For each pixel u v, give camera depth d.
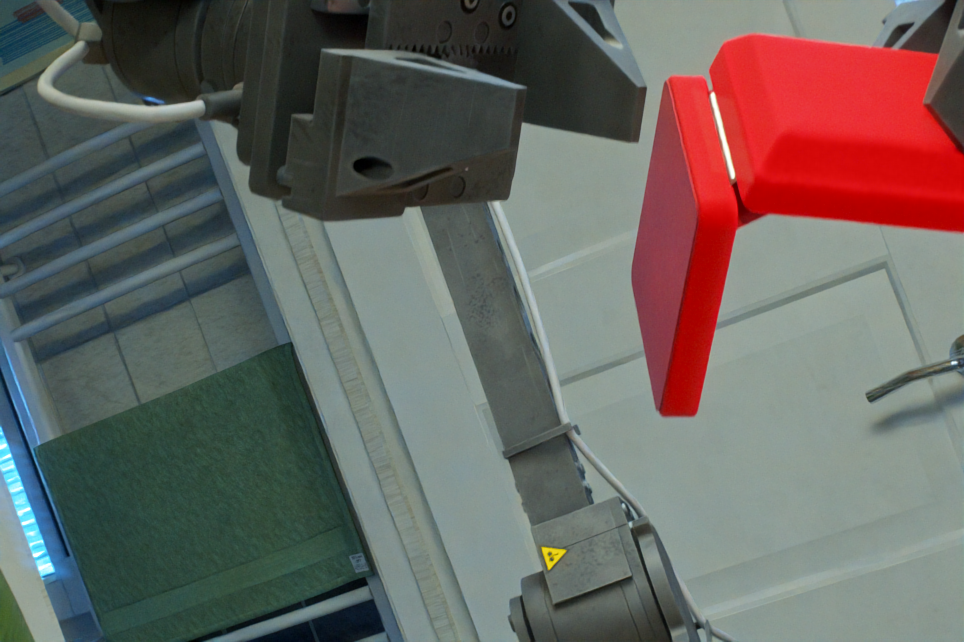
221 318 3.303
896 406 2.559
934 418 2.549
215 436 3.203
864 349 2.566
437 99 0.580
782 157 0.525
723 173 0.540
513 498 2.770
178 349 3.344
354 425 2.902
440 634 2.875
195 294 3.318
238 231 3.170
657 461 2.688
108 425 3.286
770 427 2.624
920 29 0.583
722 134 0.550
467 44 0.628
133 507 3.282
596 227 2.687
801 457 2.613
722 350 2.640
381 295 2.807
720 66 0.561
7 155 3.434
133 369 3.386
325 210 0.588
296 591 3.185
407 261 2.786
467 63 0.630
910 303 2.532
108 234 3.257
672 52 2.615
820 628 2.625
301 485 3.163
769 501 2.636
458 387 2.779
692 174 0.540
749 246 2.601
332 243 2.826
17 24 3.380
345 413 2.906
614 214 2.674
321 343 2.907
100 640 3.434
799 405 2.606
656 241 0.581
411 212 2.783
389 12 0.601
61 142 3.386
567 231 2.701
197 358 3.332
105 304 3.392
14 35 3.385
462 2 0.622
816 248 2.569
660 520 2.696
